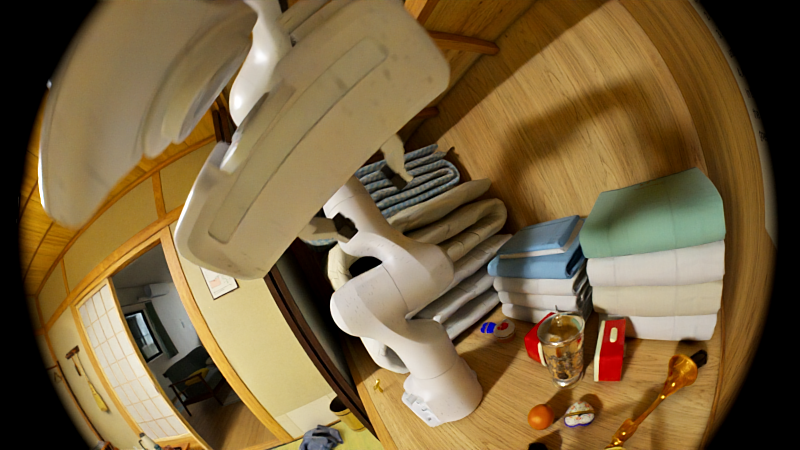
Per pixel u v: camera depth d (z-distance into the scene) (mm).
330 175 118
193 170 1186
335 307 353
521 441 231
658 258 198
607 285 304
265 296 1297
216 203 91
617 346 226
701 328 102
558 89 455
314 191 120
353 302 349
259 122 72
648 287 226
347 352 905
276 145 95
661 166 283
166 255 1031
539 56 441
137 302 2310
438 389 367
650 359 186
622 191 357
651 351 198
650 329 215
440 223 708
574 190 562
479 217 747
